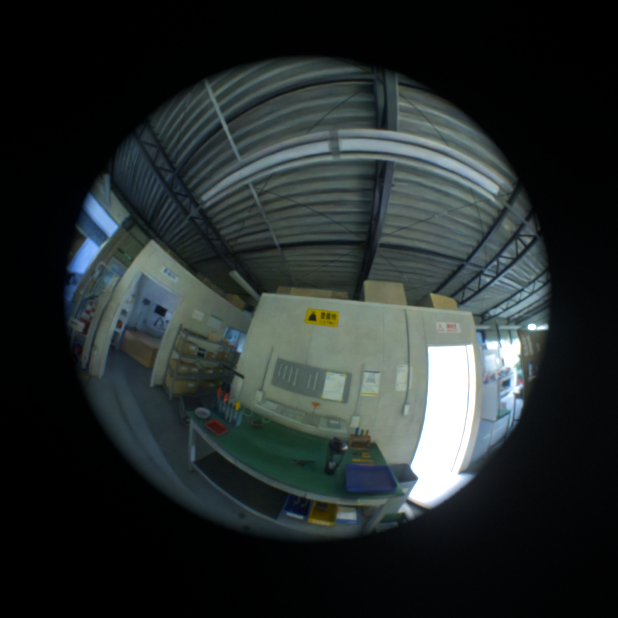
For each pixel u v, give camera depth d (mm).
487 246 783
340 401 957
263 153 416
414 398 764
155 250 1033
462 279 1772
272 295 1838
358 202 1485
